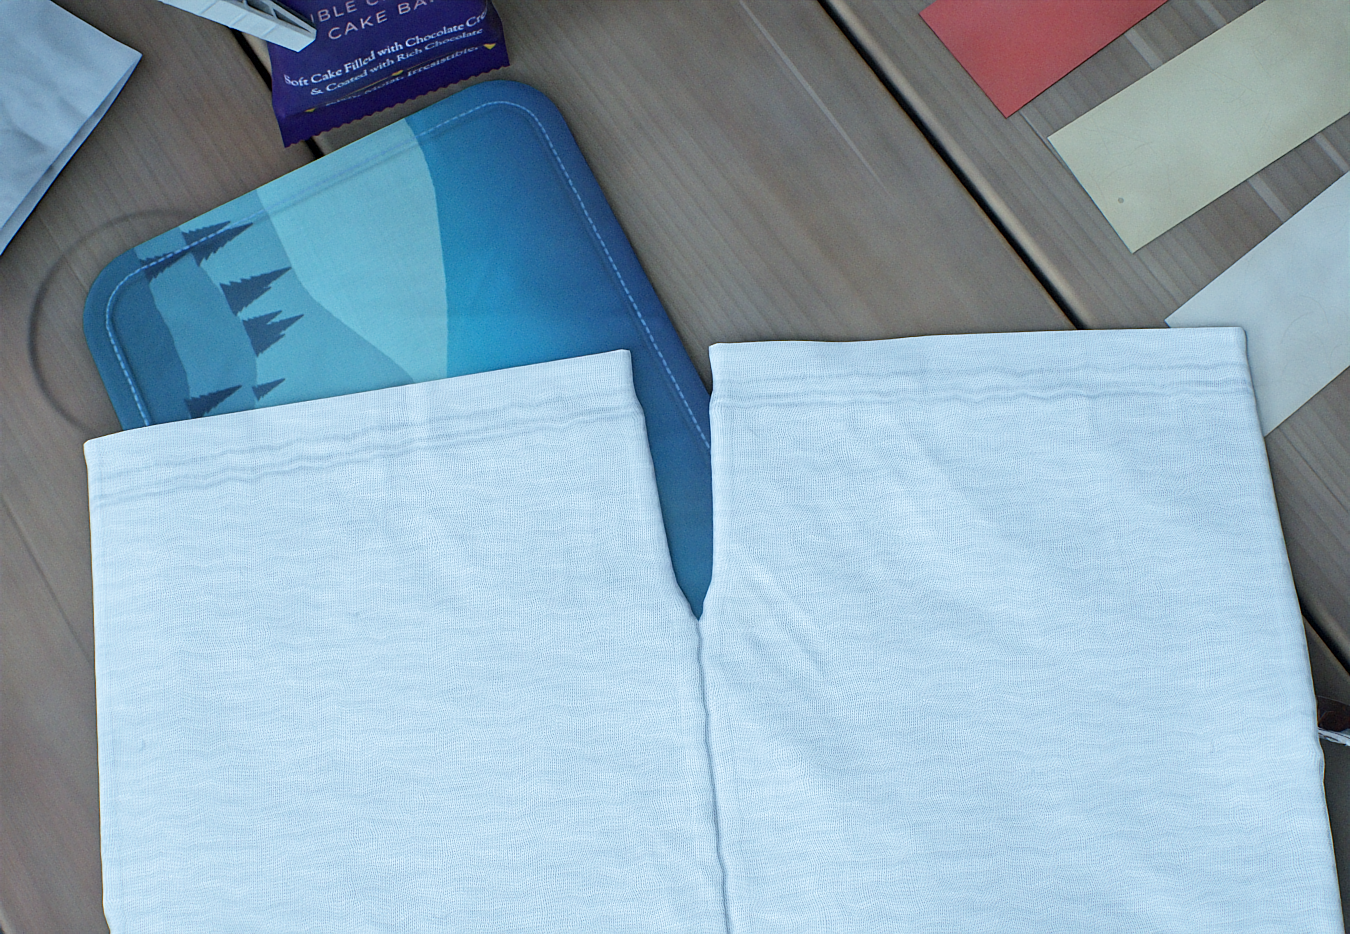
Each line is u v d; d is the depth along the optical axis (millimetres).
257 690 527
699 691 525
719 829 515
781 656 530
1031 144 594
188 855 513
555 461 550
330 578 538
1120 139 594
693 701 525
